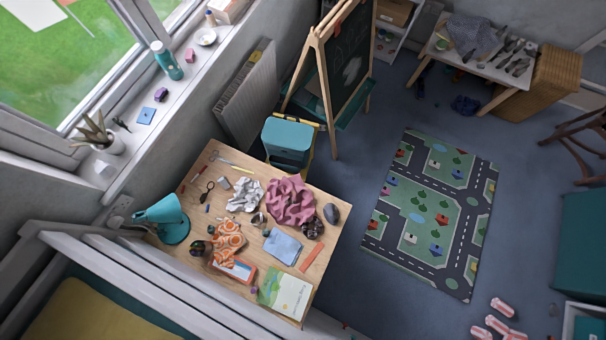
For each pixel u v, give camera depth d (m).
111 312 0.771
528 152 2.076
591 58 2.425
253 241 1.166
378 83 2.276
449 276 1.733
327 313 1.648
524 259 1.790
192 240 1.161
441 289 1.703
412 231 1.833
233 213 1.207
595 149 1.990
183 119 1.182
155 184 1.199
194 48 1.178
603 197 1.656
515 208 1.914
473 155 2.045
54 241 0.691
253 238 1.170
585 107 2.239
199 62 1.151
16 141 0.754
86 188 0.860
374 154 2.039
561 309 1.687
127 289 0.655
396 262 1.754
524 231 1.857
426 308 1.671
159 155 1.135
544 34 1.830
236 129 1.548
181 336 0.788
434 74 2.325
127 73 1.004
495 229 1.857
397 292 1.699
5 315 0.789
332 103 1.472
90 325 0.741
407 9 1.951
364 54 1.543
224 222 1.181
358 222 1.852
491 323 1.597
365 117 2.154
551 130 2.152
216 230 1.173
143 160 1.055
